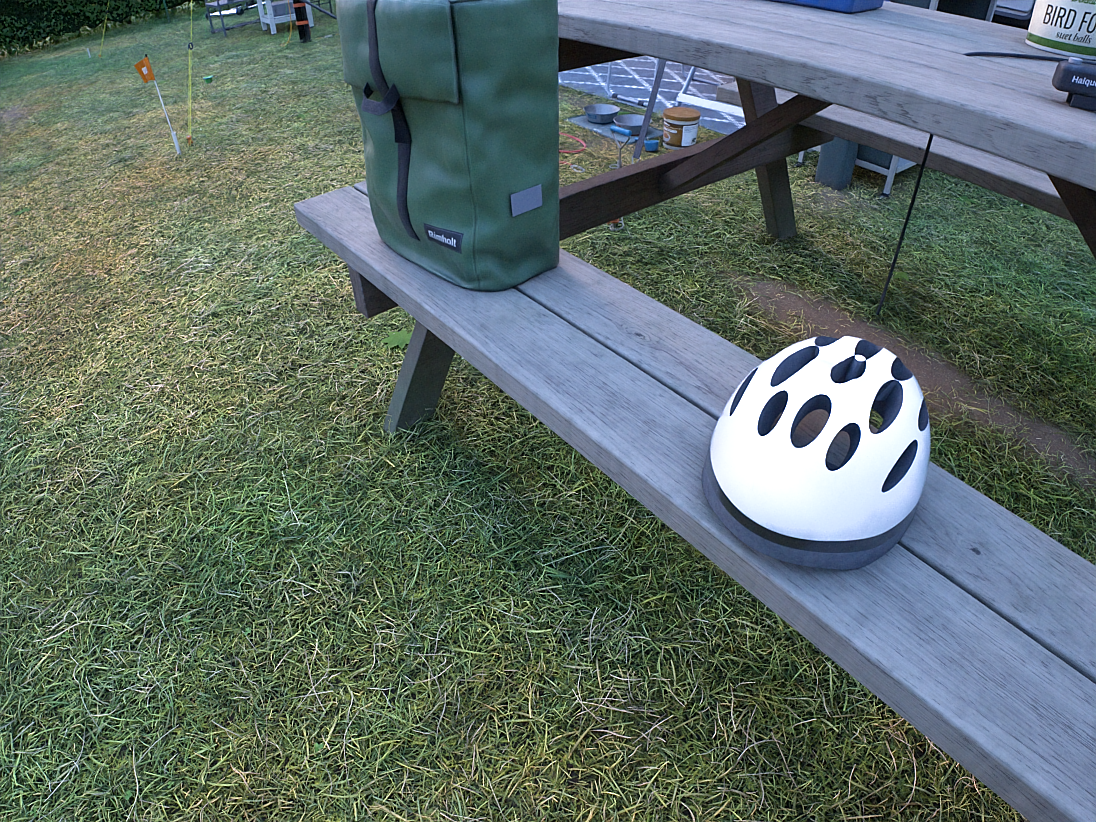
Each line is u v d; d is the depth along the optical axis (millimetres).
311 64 4153
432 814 788
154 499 1205
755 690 898
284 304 1748
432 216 858
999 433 1263
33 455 1324
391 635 992
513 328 820
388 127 840
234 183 2496
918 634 479
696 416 685
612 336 800
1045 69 714
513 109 736
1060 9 776
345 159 2603
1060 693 428
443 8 647
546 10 698
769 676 899
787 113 1054
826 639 504
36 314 1776
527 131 765
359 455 1296
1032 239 1957
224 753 846
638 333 803
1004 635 470
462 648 968
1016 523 554
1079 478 1159
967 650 464
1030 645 461
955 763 786
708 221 2045
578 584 1053
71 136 3372
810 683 897
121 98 3947
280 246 1990
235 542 1128
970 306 1636
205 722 881
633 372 745
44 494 1205
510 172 778
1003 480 1153
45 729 857
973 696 435
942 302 1649
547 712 892
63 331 1707
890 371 535
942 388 1387
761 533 505
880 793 752
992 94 598
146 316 1728
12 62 6261
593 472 1206
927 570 524
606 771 824
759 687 892
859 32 838
